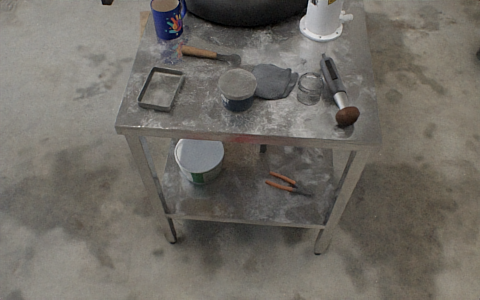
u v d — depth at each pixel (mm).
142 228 1782
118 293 1630
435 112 2137
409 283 1654
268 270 1685
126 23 2504
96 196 1864
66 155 1983
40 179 1910
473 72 2297
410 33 2468
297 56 1179
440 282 1655
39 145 2014
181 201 1520
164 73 1135
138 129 1052
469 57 2363
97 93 2197
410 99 2183
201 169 1475
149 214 1818
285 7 1200
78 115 2116
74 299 1614
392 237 1762
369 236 1765
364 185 1900
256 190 1546
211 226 1789
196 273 1677
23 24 2506
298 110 1072
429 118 2115
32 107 2145
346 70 1151
